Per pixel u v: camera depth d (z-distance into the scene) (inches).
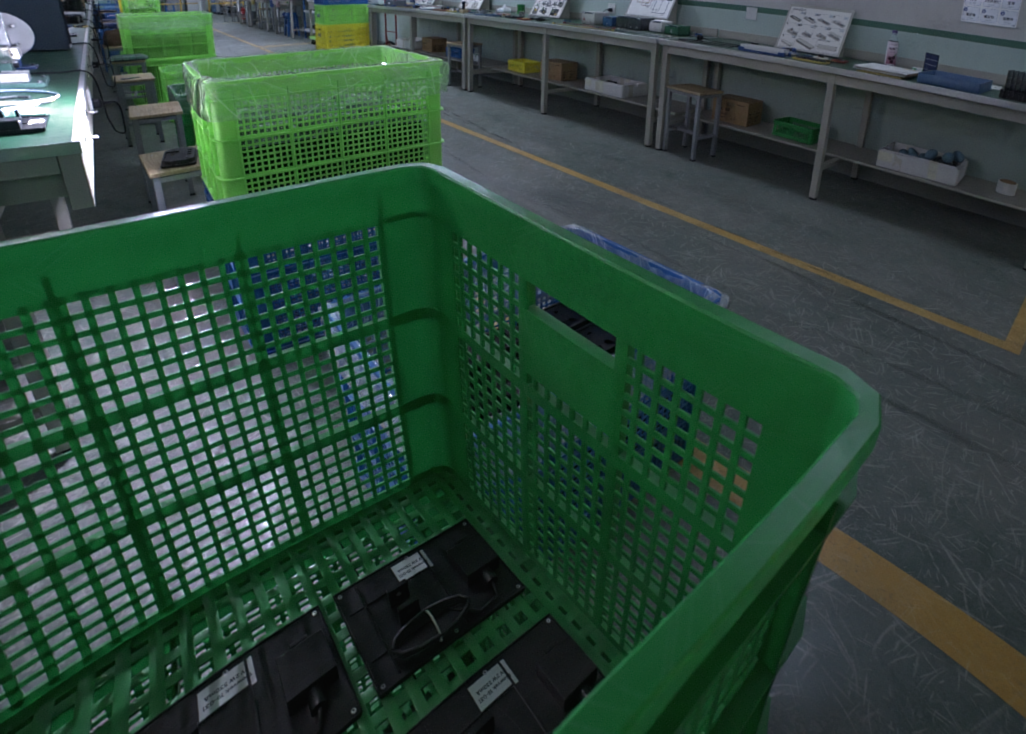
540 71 207.18
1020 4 106.80
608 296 16.34
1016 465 51.47
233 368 20.15
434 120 70.68
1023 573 40.88
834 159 127.76
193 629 21.09
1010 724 32.15
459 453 27.25
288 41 374.05
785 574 8.97
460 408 25.81
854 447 9.46
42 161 40.31
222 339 64.69
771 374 12.66
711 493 14.81
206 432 19.53
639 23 166.76
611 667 19.63
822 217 114.84
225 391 56.24
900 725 31.59
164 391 18.12
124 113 131.97
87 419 16.65
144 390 17.65
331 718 17.29
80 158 41.95
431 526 25.24
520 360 20.73
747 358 13.09
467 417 25.48
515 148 149.71
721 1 161.19
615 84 178.64
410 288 24.57
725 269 91.50
